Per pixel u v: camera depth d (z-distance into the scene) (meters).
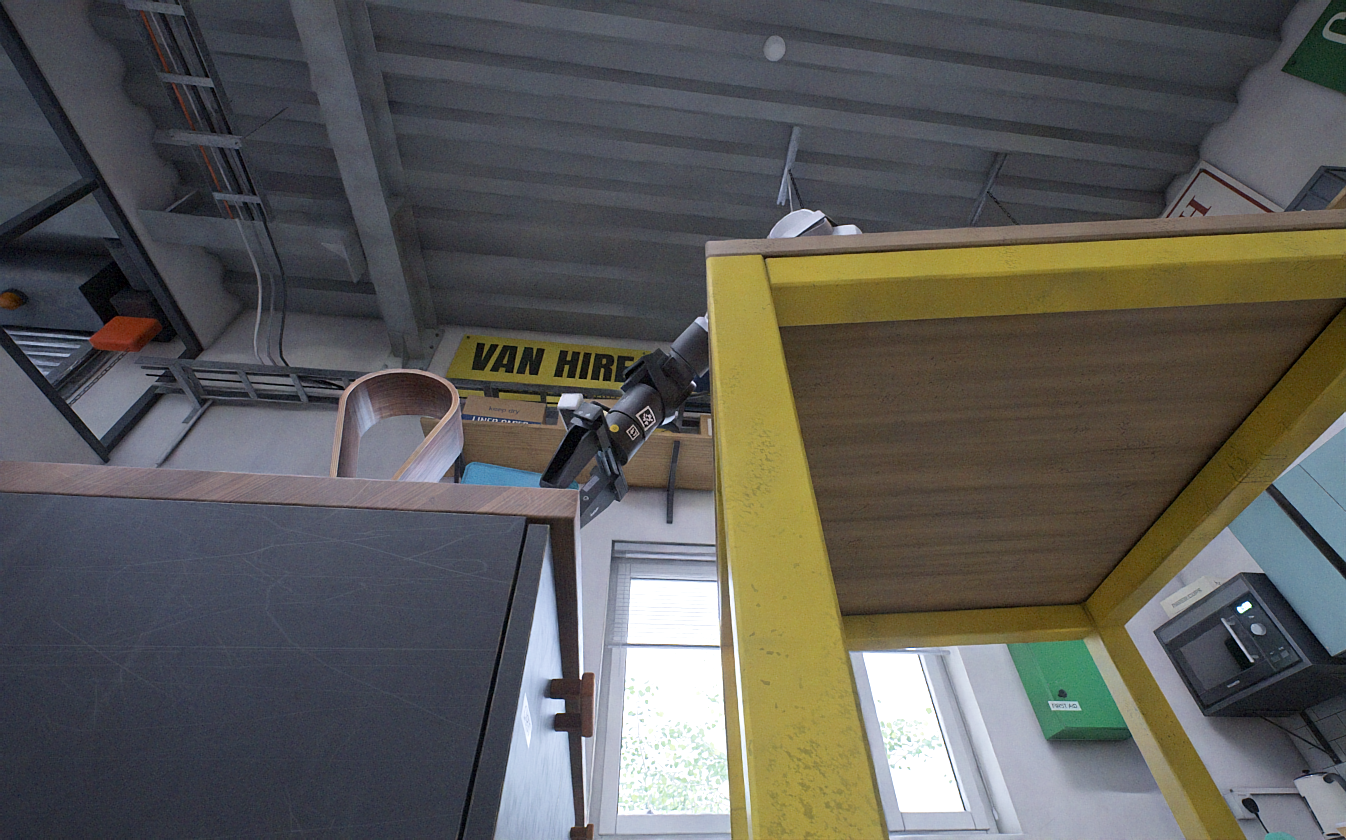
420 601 0.428
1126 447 0.409
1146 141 3.152
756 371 0.229
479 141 3.003
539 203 3.299
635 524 2.922
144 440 2.911
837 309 0.286
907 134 3.033
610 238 3.387
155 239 2.983
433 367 3.543
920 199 3.356
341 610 0.416
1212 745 2.494
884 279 0.276
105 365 3.227
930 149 3.160
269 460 2.920
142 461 2.824
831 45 2.741
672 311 3.821
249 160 2.636
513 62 2.775
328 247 2.992
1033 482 0.433
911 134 3.034
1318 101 2.623
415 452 0.647
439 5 2.581
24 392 2.396
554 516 0.495
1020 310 0.290
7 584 0.400
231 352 3.419
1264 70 2.865
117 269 3.281
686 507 3.036
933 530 0.473
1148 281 0.281
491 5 2.587
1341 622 2.137
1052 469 0.423
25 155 3.029
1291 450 0.374
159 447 2.893
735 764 0.480
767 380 0.225
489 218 3.317
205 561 0.429
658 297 3.761
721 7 2.679
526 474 0.637
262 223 2.942
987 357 0.347
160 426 2.983
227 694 0.370
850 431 0.388
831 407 0.371
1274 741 2.541
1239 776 2.416
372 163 2.754
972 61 2.827
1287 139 2.740
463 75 2.776
